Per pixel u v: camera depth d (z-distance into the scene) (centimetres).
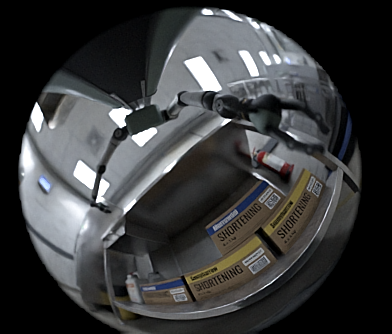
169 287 27.3
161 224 75.8
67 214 113.3
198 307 12.5
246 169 83.4
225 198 92.9
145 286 30.1
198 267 64.4
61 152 110.9
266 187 37.1
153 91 31.1
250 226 31.4
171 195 63.5
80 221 145.4
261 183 39.7
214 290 20.2
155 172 217.6
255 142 111.5
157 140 236.5
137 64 8.5
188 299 20.3
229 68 174.7
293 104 7.4
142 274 79.2
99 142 169.6
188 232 93.2
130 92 21.3
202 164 60.5
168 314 9.6
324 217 7.5
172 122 226.9
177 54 119.3
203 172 64.1
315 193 18.2
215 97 22.6
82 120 118.3
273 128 12.0
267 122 12.5
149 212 63.7
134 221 62.6
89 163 178.2
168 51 7.5
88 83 5.2
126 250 63.2
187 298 20.9
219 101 20.8
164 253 89.3
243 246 27.5
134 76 12.6
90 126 139.0
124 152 214.7
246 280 17.9
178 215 77.5
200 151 55.2
